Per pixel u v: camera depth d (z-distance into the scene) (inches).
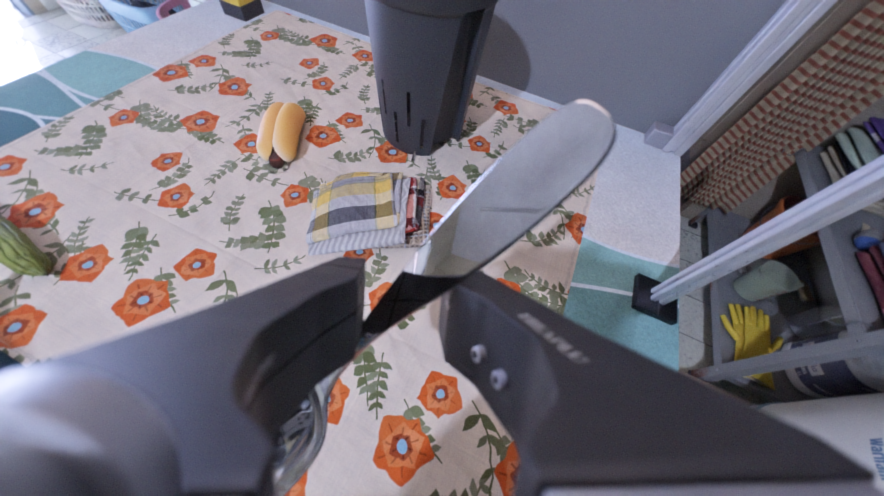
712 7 19.33
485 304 3.03
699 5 19.50
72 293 14.72
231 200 18.51
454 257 3.33
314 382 2.95
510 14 24.17
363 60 28.24
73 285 14.93
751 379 39.69
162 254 16.24
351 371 14.15
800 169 42.13
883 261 30.31
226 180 19.28
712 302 46.68
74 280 15.06
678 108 24.19
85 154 19.23
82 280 15.10
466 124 24.76
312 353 2.84
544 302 17.03
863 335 27.95
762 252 12.33
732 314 44.20
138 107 21.94
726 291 46.85
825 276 48.90
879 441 22.15
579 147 2.71
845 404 26.06
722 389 44.31
